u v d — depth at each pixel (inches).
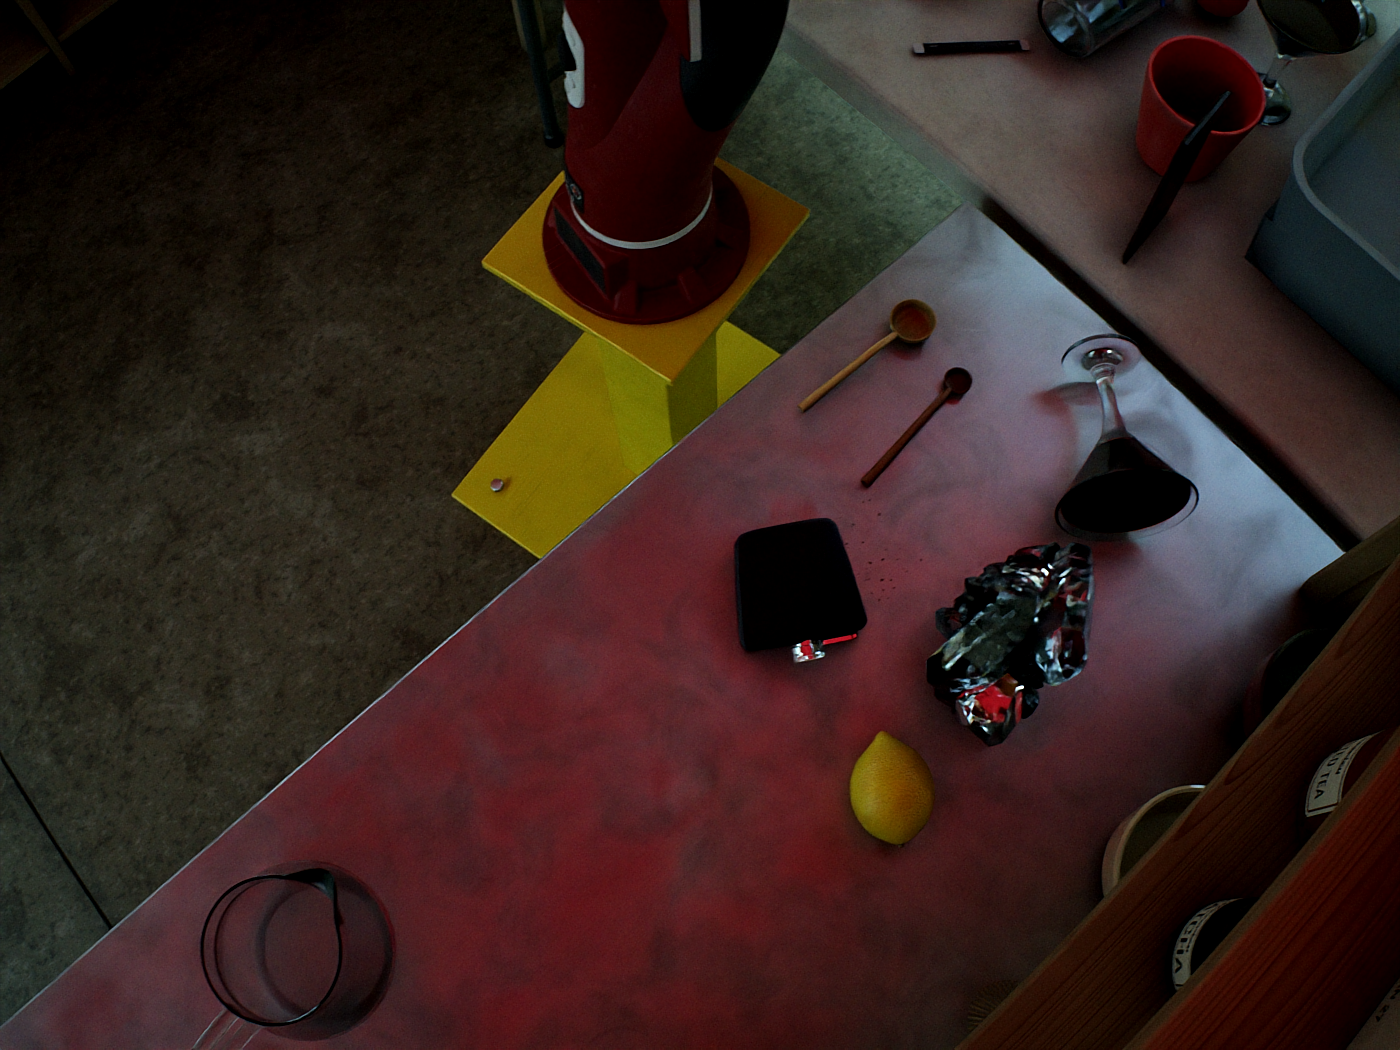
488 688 35.41
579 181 42.13
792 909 33.02
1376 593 25.23
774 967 32.51
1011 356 38.23
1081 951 23.12
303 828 34.23
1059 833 33.34
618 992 32.45
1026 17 42.84
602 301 46.86
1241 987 14.80
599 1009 32.31
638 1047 31.93
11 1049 32.15
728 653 35.48
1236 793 23.98
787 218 48.23
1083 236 39.61
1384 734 21.53
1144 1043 14.68
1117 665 34.85
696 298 46.66
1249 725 32.10
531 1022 32.24
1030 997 22.87
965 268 39.34
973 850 33.32
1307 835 23.15
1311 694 24.57
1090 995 22.81
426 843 33.99
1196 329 38.34
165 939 33.23
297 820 34.31
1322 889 15.16
